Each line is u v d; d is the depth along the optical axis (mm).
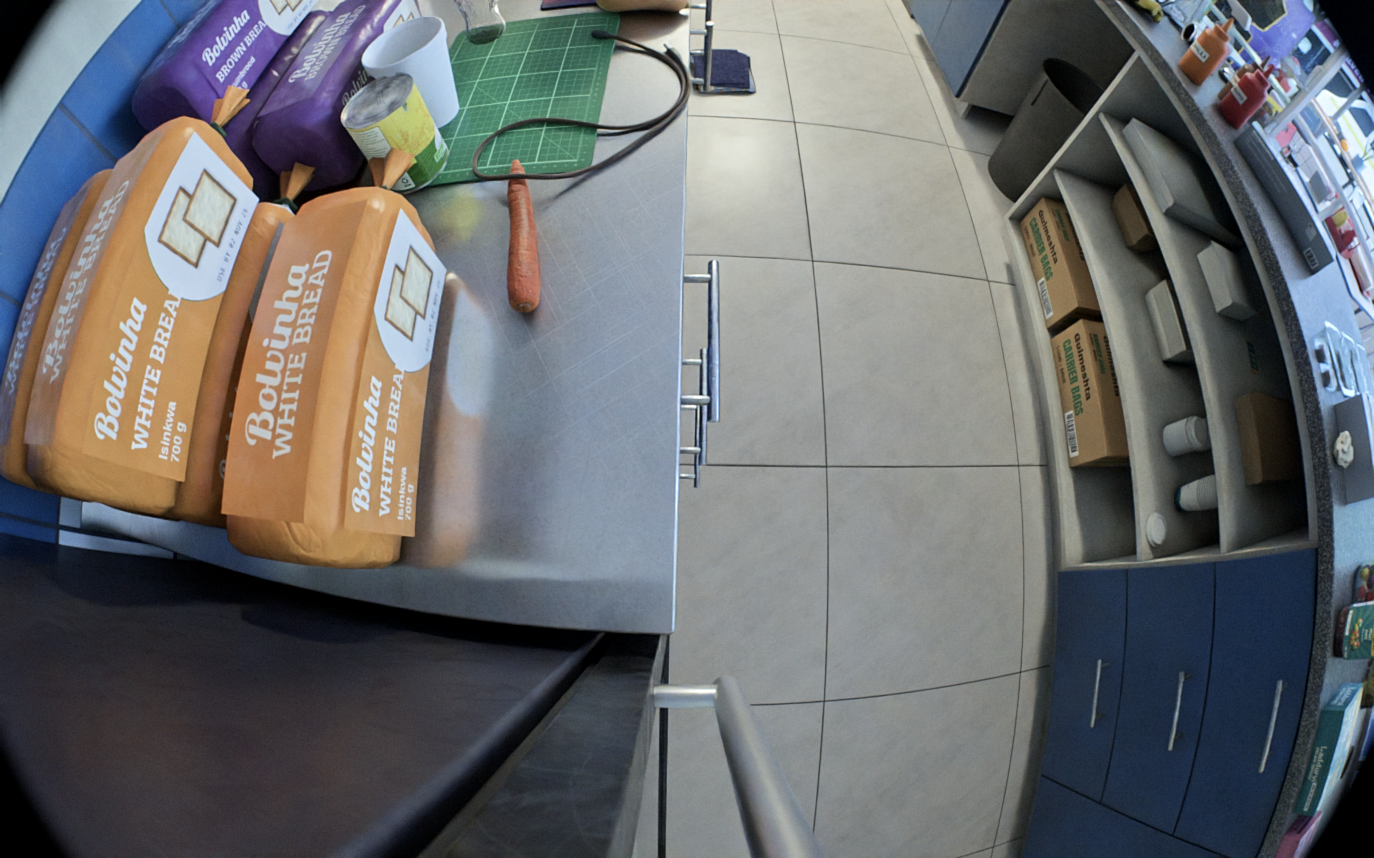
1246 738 367
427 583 347
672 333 398
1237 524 585
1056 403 1211
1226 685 469
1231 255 678
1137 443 893
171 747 73
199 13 240
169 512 242
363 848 73
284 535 238
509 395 384
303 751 109
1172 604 678
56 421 129
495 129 454
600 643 434
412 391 346
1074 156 1029
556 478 369
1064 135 1139
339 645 256
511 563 353
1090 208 1063
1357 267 736
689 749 1103
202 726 94
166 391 211
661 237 420
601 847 95
